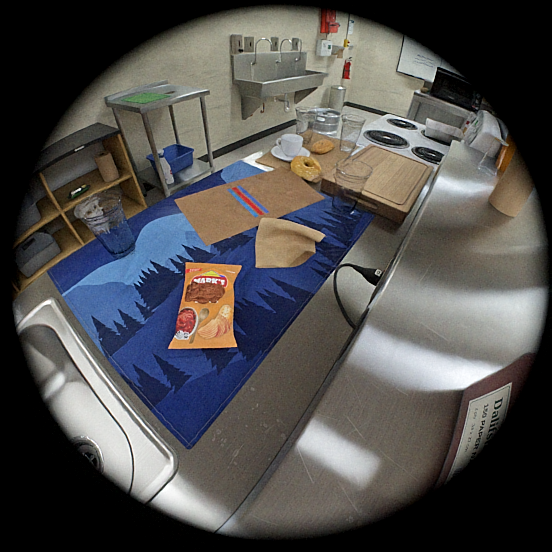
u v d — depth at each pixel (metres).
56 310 0.421
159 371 0.369
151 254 0.534
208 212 0.643
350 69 4.047
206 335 0.382
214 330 0.385
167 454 0.293
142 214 0.626
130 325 0.417
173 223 0.608
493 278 0.343
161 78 1.824
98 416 0.463
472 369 0.248
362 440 0.203
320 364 0.393
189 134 2.382
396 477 0.181
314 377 0.379
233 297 0.437
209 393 0.354
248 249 0.560
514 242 0.411
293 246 0.560
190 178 2.033
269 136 3.396
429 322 0.287
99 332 0.403
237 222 0.621
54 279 0.471
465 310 0.301
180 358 0.385
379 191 0.686
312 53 3.185
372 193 0.678
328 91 4.100
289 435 0.321
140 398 0.339
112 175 1.627
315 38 3.035
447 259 0.364
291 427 0.330
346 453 0.195
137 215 0.622
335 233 0.614
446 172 0.584
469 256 0.373
